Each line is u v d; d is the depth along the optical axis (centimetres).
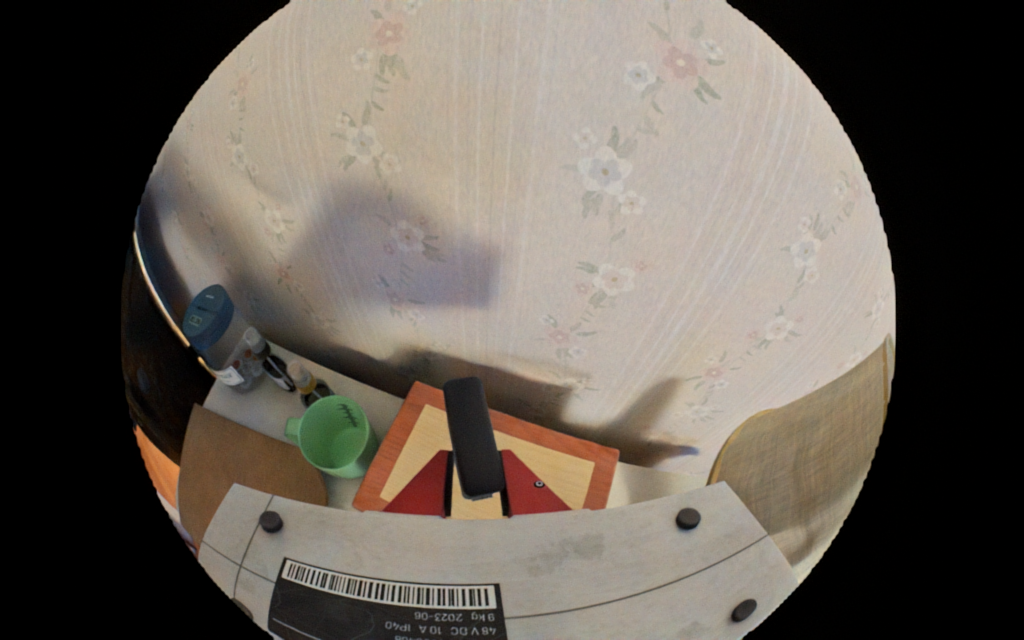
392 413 42.9
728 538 5.0
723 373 31.9
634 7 10.6
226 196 28.1
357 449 38.6
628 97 15.5
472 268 29.5
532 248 26.3
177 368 64.7
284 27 11.8
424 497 9.3
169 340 68.6
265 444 36.9
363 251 30.9
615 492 38.1
